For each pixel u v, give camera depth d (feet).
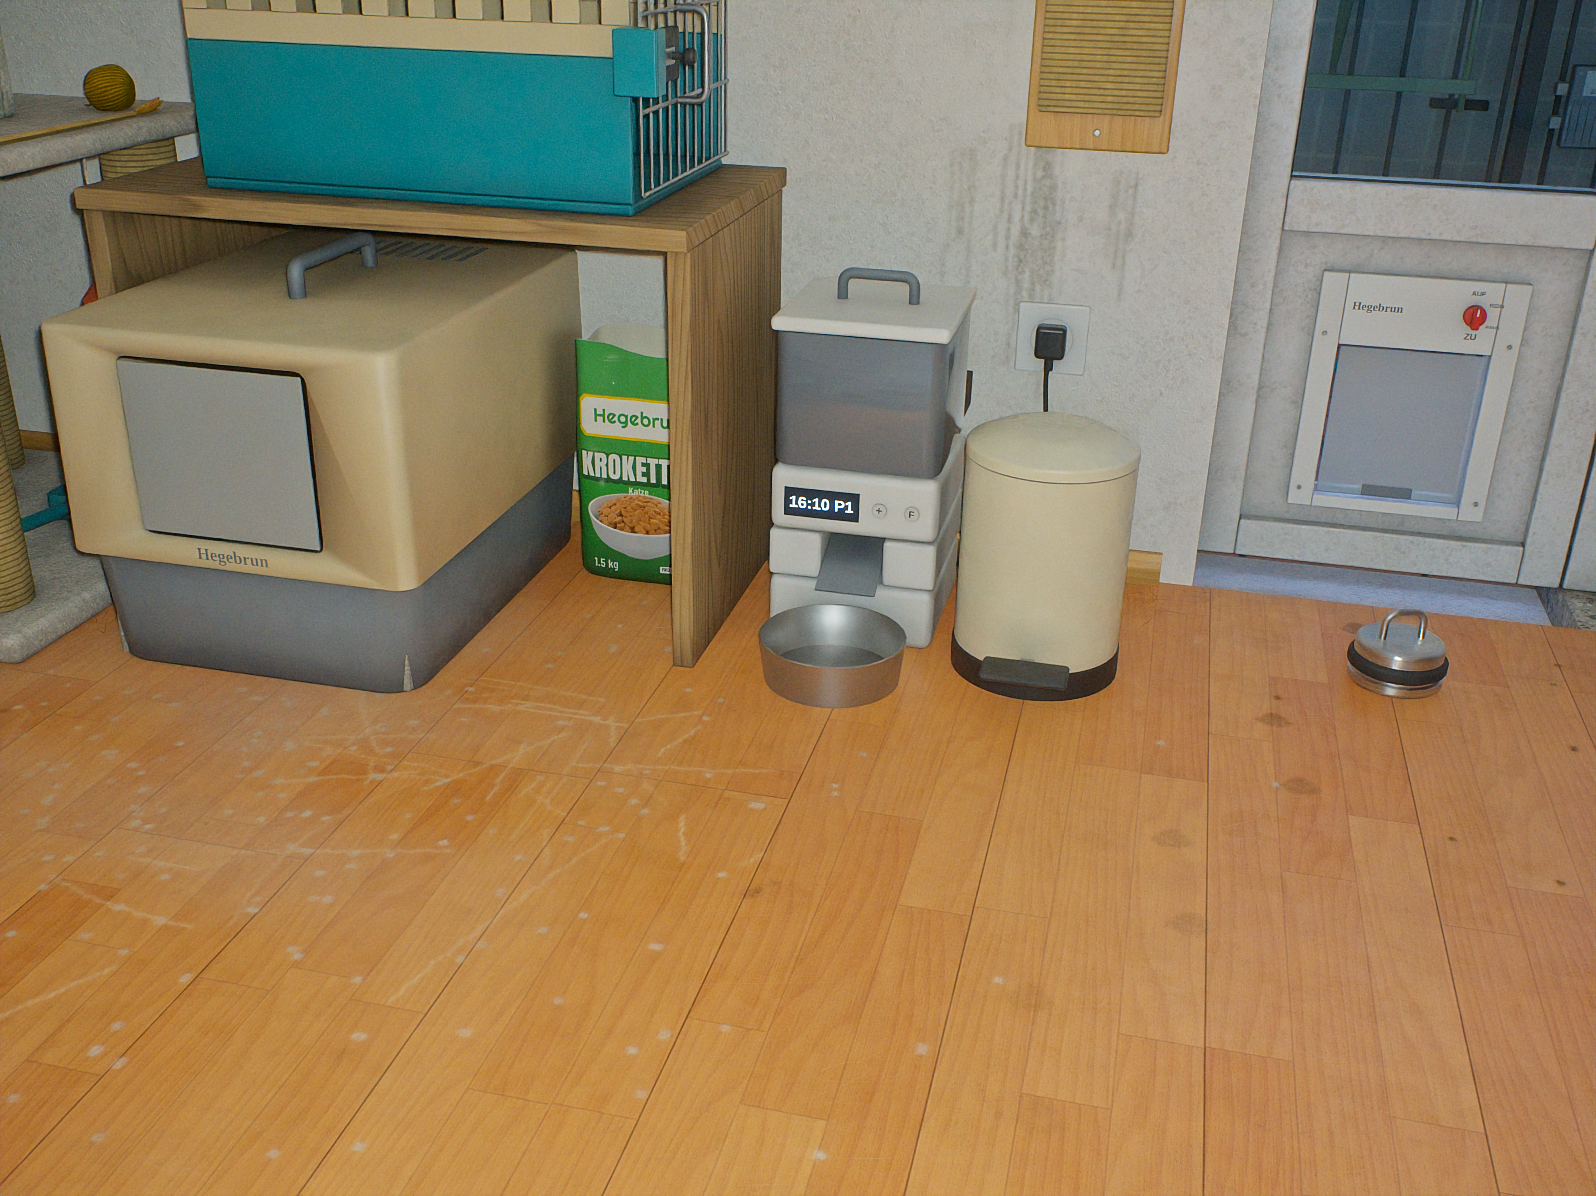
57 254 7.063
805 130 6.026
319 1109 3.583
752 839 4.631
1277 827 4.743
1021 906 4.350
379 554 5.101
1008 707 5.409
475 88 5.074
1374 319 6.188
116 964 4.045
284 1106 3.589
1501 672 5.725
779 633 5.698
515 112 5.074
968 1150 3.503
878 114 5.935
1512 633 6.032
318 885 4.379
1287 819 4.785
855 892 4.396
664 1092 3.654
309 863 4.476
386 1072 3.698
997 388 6.255
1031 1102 3.646
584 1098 3.631
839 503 5.620
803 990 4.001
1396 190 5.966
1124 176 5.810
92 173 6.853
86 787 4.826
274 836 4.598
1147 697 5.496
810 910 4.314
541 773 4.951
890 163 5.999
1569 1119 3.628
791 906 4.330
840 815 4.759
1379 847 4.654
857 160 6.024
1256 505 6.660
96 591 5.907
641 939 4.182
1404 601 6.698
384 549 5.088
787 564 5.773
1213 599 6.271
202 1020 3.854
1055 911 4.331
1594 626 6.104
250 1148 3.469
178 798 4.778
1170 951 4.177
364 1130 3.525
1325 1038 3.870
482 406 5.515
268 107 5.276
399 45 5.084
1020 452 5.185
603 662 5.665
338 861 4.488
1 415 6.937
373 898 4.328
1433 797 4.918
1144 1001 3.986
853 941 4.191
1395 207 5.991
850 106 5.949
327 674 5.419
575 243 5.050
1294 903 4.387
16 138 5.359
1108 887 4.441
